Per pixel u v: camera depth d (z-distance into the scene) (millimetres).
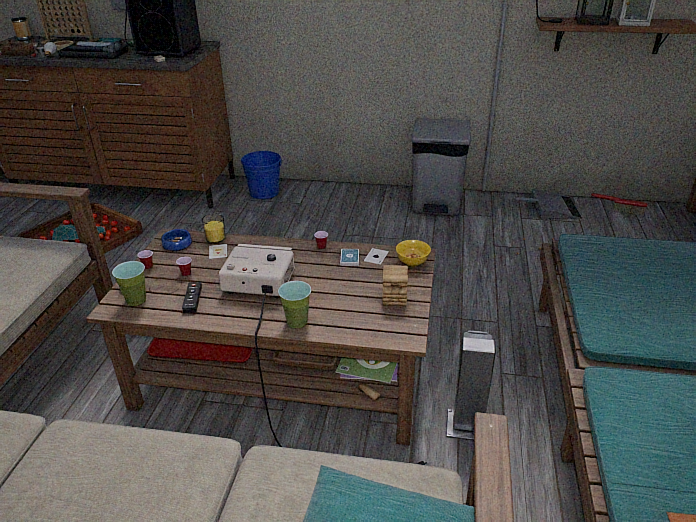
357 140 3429
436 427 2019
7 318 1917
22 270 2129
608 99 3075
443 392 2152
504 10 2912
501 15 2945
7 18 3386
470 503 1389
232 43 3247
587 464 1492
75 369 2283
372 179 3547
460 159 3030
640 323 1871
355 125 3382
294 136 3482
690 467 1429
